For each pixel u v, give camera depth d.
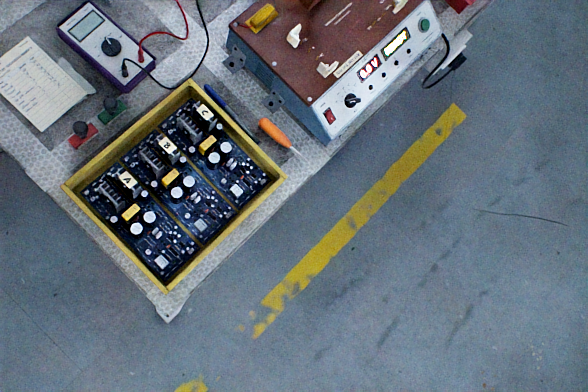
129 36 1.061
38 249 1.704
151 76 1.003
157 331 1.716
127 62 1.051
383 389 1.805
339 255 1.874
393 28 1.112
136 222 0.975
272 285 1.811
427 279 1.912
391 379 1.816
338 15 1.094
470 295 1.929
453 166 2.023
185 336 1.728
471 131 2.068
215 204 1.049
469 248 1.966
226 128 1.086
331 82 1.060
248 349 1.754
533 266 1.996
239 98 1.114
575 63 2.221
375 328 1.843
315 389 1.765
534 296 1.972
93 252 1.731
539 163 2.092
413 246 1.929
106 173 1.024
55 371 1.640
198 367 1.715
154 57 1.061
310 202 1.895
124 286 1.726
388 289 1.879
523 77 2.161
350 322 1.832
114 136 1.052
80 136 1.013
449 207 1.985
